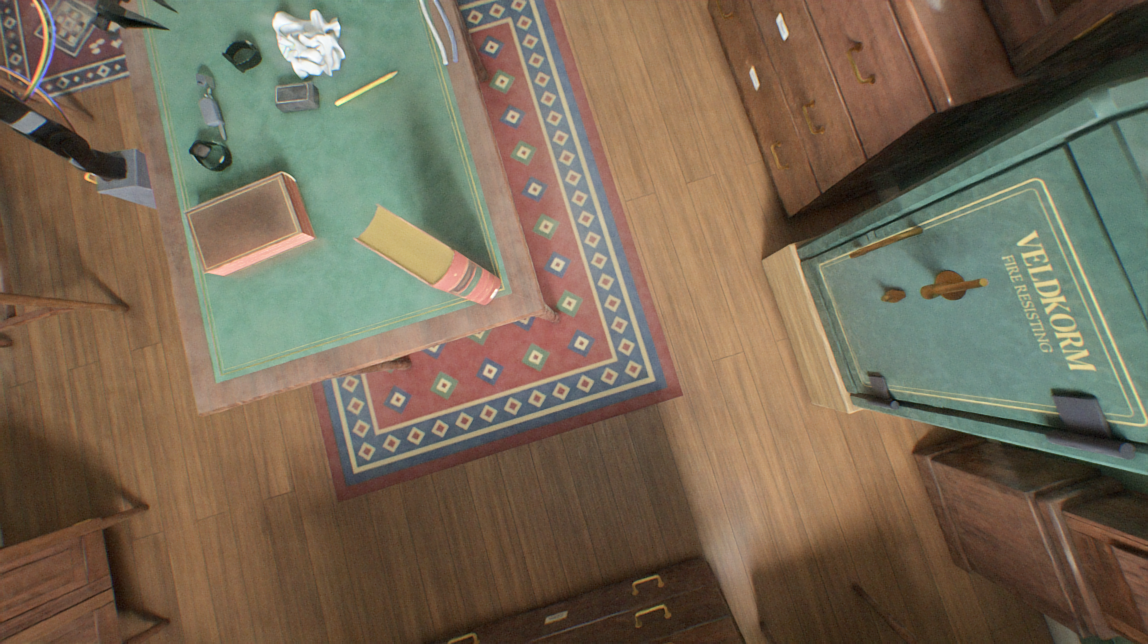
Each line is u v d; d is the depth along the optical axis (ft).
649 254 5.231
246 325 2.689
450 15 2.891
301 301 2.699
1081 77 2.920
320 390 5.115
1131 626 3.200
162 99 2.859
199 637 4.853
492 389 5.078
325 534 4.949
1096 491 3.494
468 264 2.071
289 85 2.762
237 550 4.946
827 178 3.983
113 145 5.497
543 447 5.011
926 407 3.202
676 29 5.537
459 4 5.610
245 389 2.649
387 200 2.759
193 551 4.953
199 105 2.850
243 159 2.805
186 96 2.859
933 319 2.863
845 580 4.803
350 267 2.717
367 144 2.802
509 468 4.992
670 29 5.538
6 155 5.507
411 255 1.904
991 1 2.558
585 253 5.232
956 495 4.452
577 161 5.358
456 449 5.012
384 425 5.055
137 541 4.975
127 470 5.063
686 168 5.338
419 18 2.890
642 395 5.044
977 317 2.525
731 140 5.367
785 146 4.518
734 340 5.105
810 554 4.838
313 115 2.829
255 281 2.717
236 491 5.016
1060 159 1.873
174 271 2.736
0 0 5.724
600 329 5.132
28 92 2.621
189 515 4.996
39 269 5.340
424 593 4.863
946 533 4.750
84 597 4.175
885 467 4.924
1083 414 2.082
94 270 5.327
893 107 3.007
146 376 5.176
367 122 2.818
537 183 5.336
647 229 5.265
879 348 3.530
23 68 5.614
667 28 5.540
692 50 5.502
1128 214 1.691
